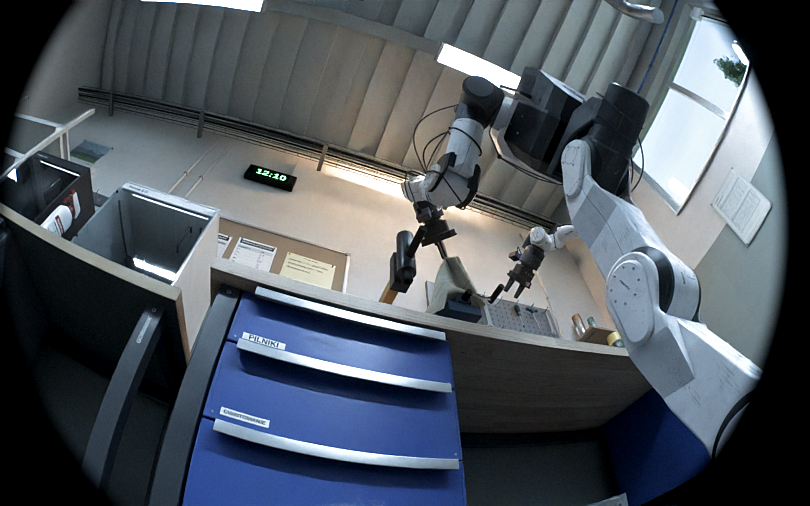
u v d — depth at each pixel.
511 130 0.954
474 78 0.944
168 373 0.809
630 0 2.076
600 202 0.611
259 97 2.808
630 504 0.937
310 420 0.574
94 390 0.840
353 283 1.842
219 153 2.347
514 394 1.061
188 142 2.319
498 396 1.062
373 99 2.799
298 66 2.664
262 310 0.732
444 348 0.829
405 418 0.643
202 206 1.107
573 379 1.034
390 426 0.618
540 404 1.131
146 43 2.313
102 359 0.889
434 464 0.542
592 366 0.993
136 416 0.869
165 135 2.285
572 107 0.791
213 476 0.412
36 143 1.230
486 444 1.220
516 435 1.288
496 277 2.336
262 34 2.422
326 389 0.640
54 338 0.812
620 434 1.250
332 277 1.803
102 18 1.990
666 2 1.972
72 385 0.791
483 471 1.189
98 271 0.635
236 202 2.003
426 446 0.602
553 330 1.977
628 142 0.636
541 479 1.196
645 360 0.389
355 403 0.636
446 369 0.779
